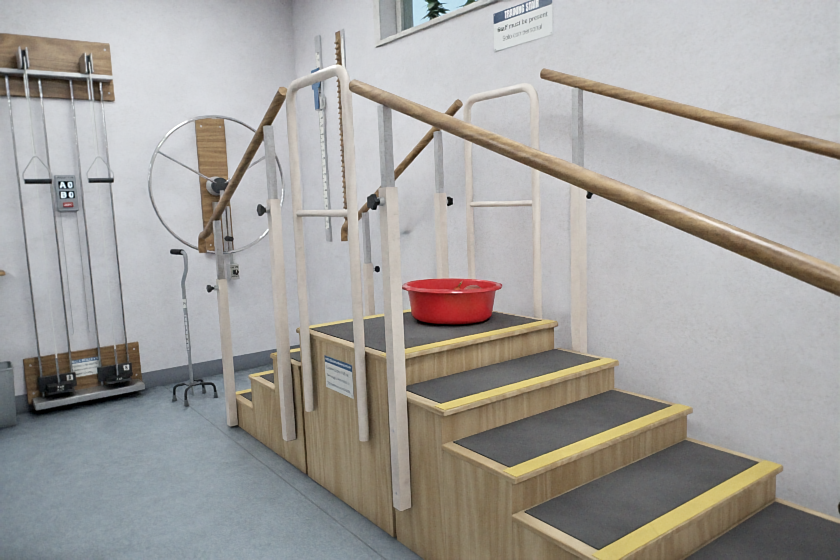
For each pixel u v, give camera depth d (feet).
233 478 8.569
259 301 14.293
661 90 7.231
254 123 13.905
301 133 14.447
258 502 7.854
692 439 6.735
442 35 10.173
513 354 7.771
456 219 10.378
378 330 7.956
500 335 7.536
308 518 7.410
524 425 6.375
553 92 8.486
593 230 8.199
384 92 5.958
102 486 8.482
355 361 6.896
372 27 11.727
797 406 6.405
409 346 7.040
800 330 6.306
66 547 6.983
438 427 6.030
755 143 6.463
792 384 6.422
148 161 12.699
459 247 10.392
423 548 6.461
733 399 6.935
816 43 5.926
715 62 6.703
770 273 6.480
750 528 5.563
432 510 6.258
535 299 8.424
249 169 13.920
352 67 12.423
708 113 6.281
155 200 12.833
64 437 10.370
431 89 10.540
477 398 6.219
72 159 11.917
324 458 8.085
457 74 9.984
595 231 8.175
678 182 7.183
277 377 9.031
